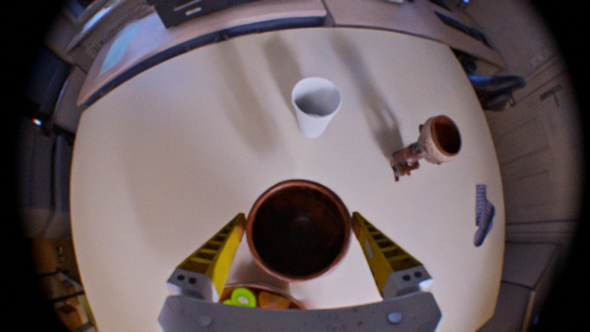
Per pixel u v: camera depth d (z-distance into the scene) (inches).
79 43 21.84
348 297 14.82
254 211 5.36
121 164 17.08
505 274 19.97
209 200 16.60
